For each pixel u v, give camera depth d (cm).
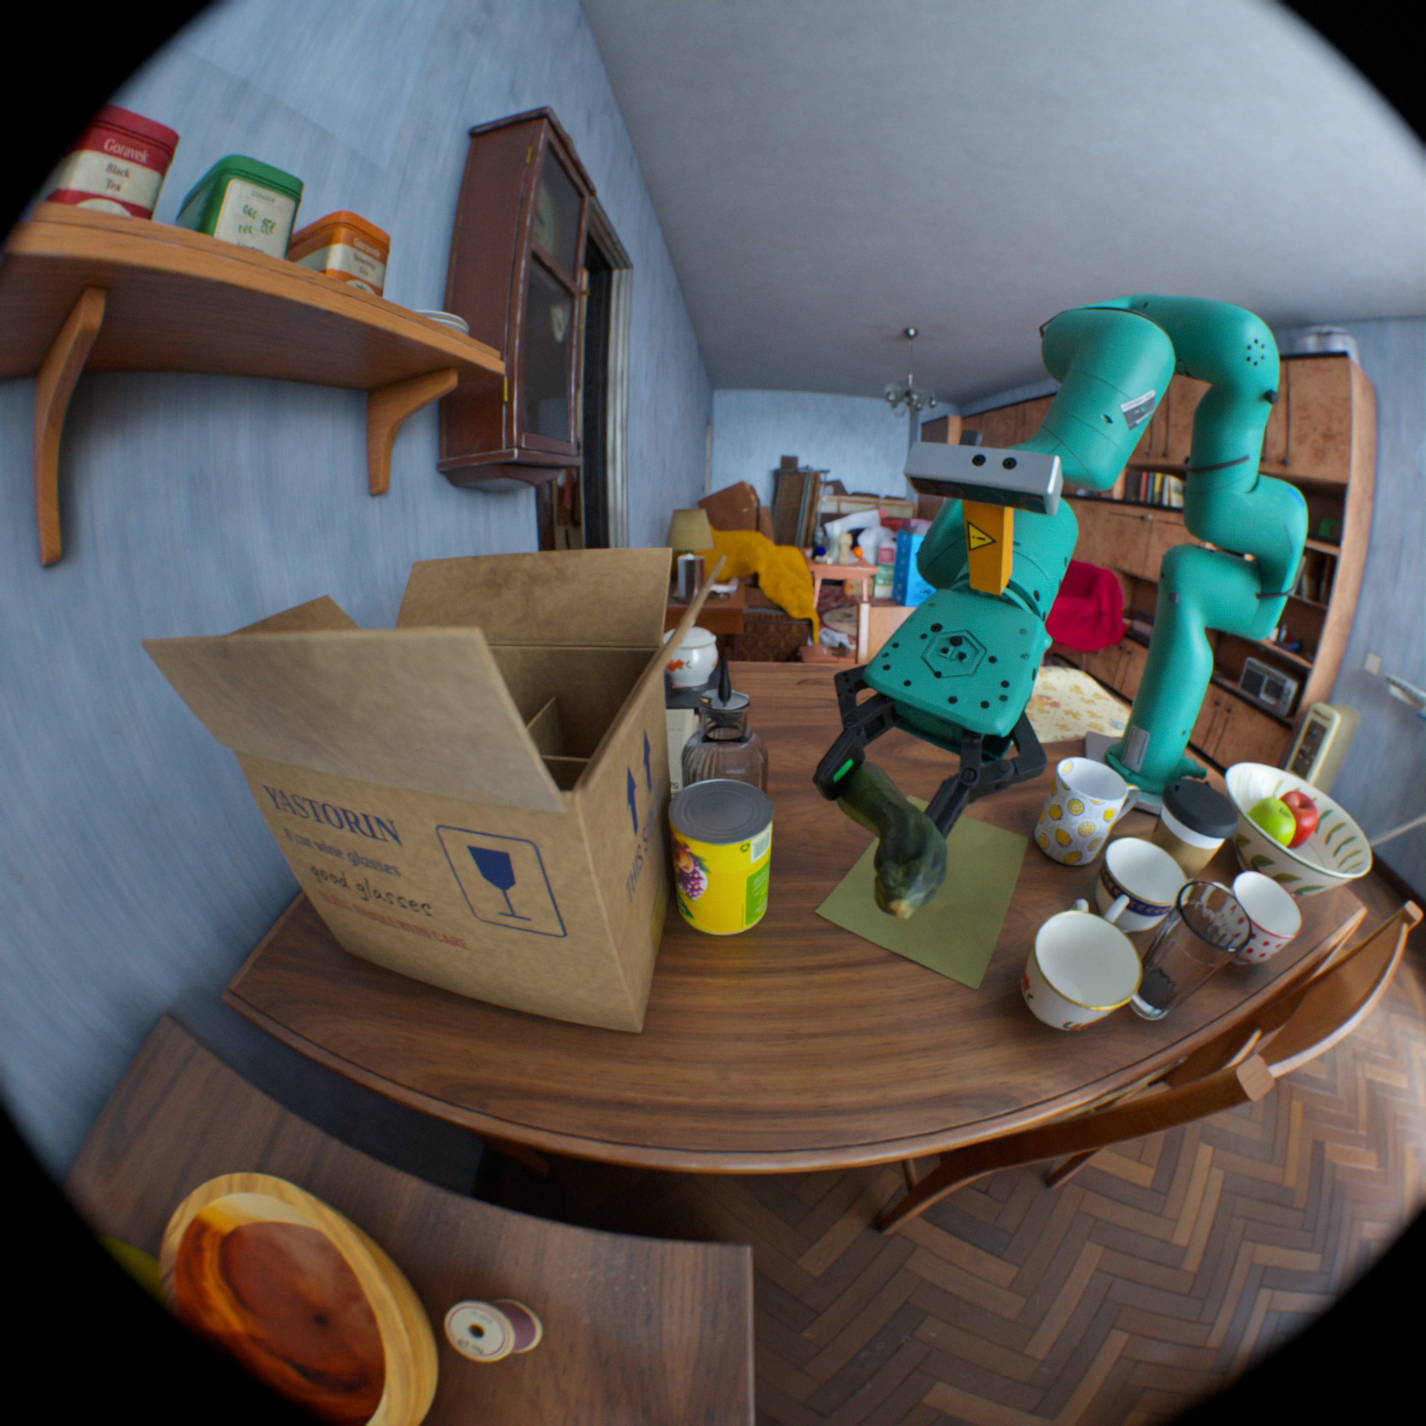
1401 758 67.9
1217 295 109.3
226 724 14.9
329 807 18.6
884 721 29.8
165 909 14.7
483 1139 37.5
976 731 24.0
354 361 27.8
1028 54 35.1
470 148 34.4
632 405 167.9
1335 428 75.3
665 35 47.0
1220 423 26.2
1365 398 58.5
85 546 9.2
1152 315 25.0
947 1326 20.6
